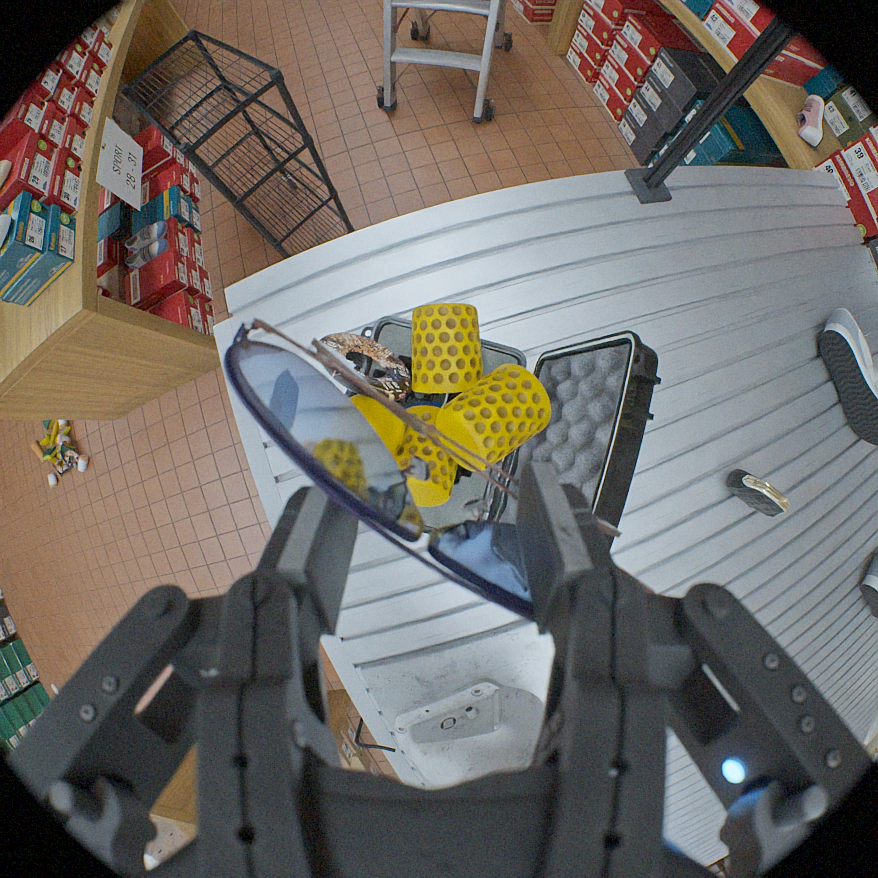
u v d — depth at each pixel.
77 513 1.421
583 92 1.326
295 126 0.724
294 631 0.054
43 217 0.468
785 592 0.481
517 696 0.456
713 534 0.489
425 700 0.475
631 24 0.830
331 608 0.075
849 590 0.478
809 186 0.457
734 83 0.207
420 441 0.363
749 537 0.476
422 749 0.409
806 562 0.477
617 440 0.238
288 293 0.471
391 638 0.486
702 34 0.563
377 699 0.476
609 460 0.239
